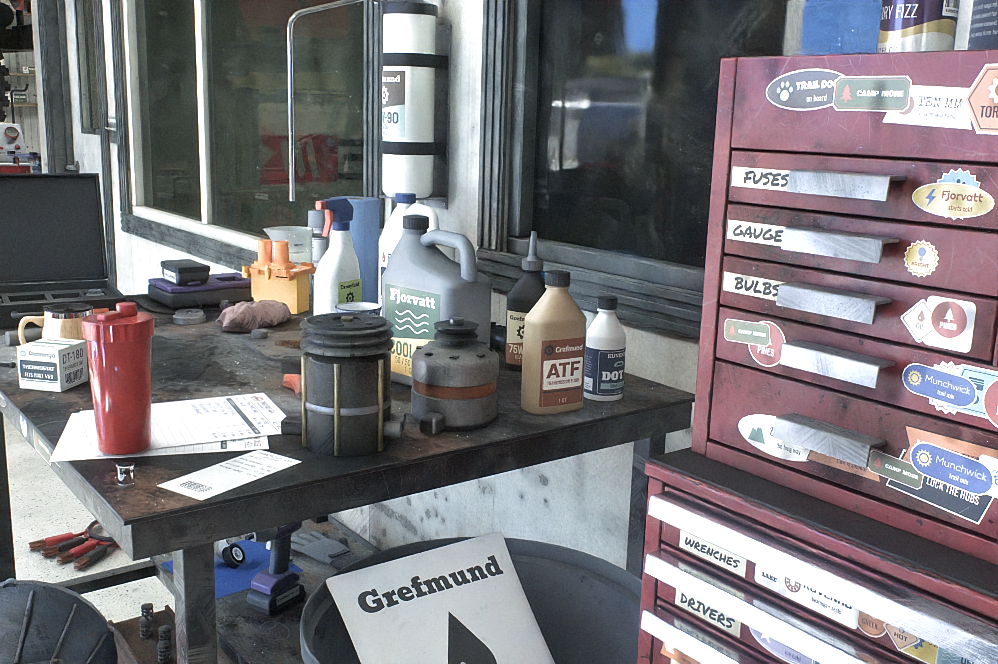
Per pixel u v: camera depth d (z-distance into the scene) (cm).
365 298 223.9
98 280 234.0
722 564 98.5
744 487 97.4
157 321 215.2
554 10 217.8
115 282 462.9
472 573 147.9
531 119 219.7
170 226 396.7
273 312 213.8
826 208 90.7
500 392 168.5
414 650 136.3
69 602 202.6
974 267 80.4
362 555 259.8
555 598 154.0
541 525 226.1
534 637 145.6
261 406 155.6
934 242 82.8
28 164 863.2
